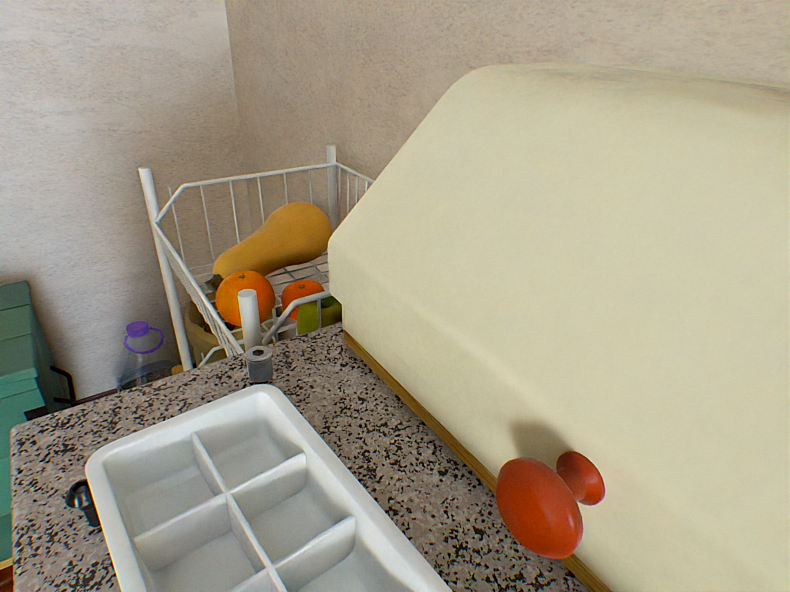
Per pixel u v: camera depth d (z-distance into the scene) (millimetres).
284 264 772
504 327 218
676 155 209
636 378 178
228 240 1483
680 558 159
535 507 163
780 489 143
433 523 238
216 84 1284
